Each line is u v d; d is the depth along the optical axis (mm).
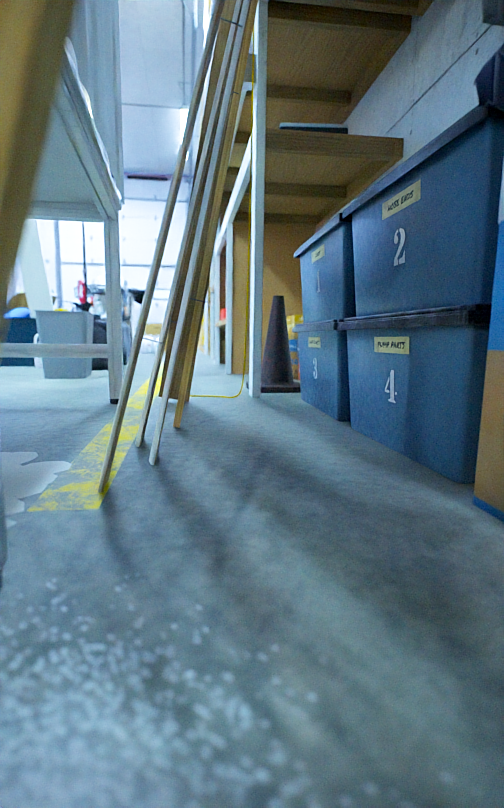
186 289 825
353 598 426
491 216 690
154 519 606
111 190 1384
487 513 640
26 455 917
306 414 1467
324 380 1452
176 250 12722
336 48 2022
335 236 1309
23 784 245
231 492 716
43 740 272
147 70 7636
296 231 3021
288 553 514
